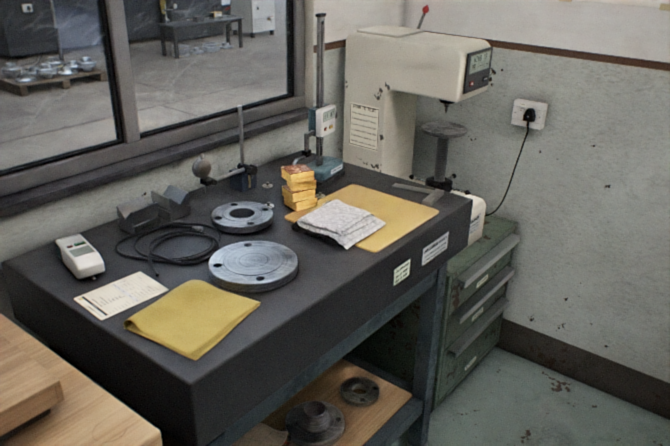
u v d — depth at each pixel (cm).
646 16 184.7
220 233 148.1
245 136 182.8
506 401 229.9
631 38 189.2
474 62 183.8
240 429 122.2
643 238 207.1
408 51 189.5
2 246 136.6
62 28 778.8
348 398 194.2
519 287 243.1
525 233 233.6
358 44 199.9
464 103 231.2
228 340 111.3
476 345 232.2
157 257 136.6
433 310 182.0
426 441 208.6
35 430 96.2
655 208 201.5
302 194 159.9
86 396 103.3
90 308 119.3
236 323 115.6
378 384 203.5
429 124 205.2
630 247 210.8
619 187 206.4
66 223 147.3
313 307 122.9
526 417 222.6
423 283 170.9
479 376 242.3
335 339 133.5
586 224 217.7
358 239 144.8
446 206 166.5
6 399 91.7
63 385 105.6
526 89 214.8
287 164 192.9
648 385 223.6
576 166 213.0
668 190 197.2
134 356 109.7
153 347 109.0
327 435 179.7
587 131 206.7
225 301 121.7
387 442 183.3
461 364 224.9
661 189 198.4
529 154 222.1
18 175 138.4
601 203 211.9
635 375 225.4
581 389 236.8
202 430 106.4
